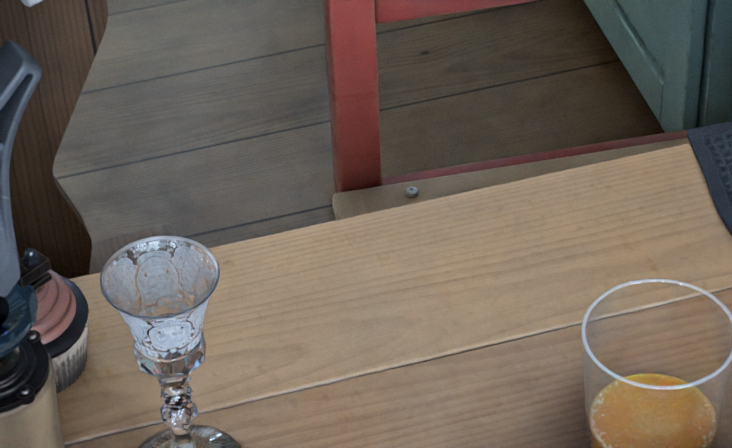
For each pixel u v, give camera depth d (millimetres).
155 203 2367
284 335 1155
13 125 862
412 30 2584
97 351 1149
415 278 1184
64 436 1105
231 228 2334
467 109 2473
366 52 1603
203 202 2366
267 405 1118
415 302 1171
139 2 2636
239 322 1162
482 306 1167
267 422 1109
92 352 1148
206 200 2368
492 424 1105
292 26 2594
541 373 1130
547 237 1206
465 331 1154
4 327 952
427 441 1097
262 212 2352
